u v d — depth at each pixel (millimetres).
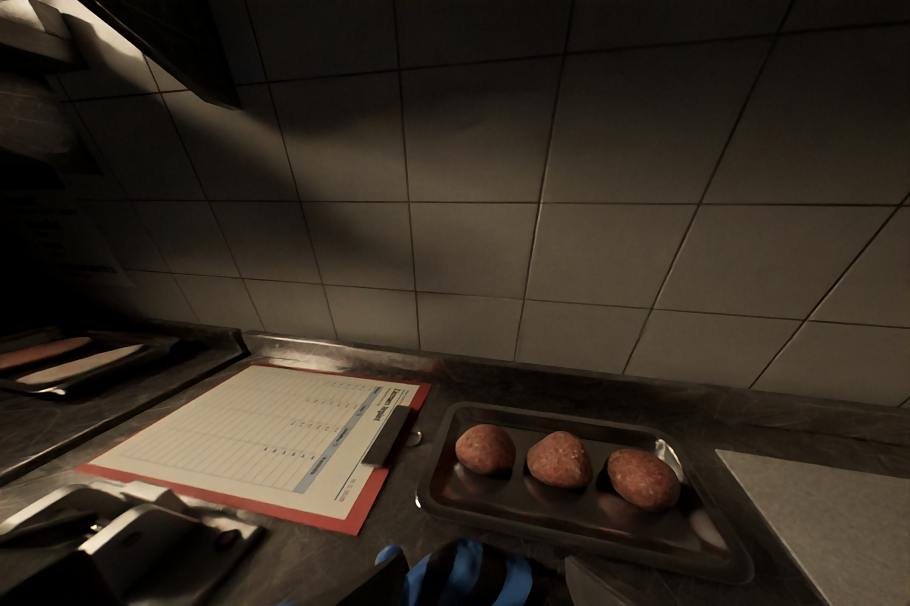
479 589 182
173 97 339
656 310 348
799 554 228
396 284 411
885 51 208
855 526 248
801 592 207
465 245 357
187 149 371
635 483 248
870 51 209
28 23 307
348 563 222
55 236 513
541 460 276
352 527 244
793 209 267
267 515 254
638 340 375
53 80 361
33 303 664
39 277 602
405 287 410
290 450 319
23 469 304
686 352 368
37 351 499
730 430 357
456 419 356
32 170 442
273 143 342
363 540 237
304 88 303
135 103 353
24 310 625
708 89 238
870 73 214
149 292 547
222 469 296
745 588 209
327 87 298
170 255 481
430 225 353
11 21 287
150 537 206
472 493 273
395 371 463
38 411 379
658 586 210
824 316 310
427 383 441
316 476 289
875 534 242
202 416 369
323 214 377
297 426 354
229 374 465
